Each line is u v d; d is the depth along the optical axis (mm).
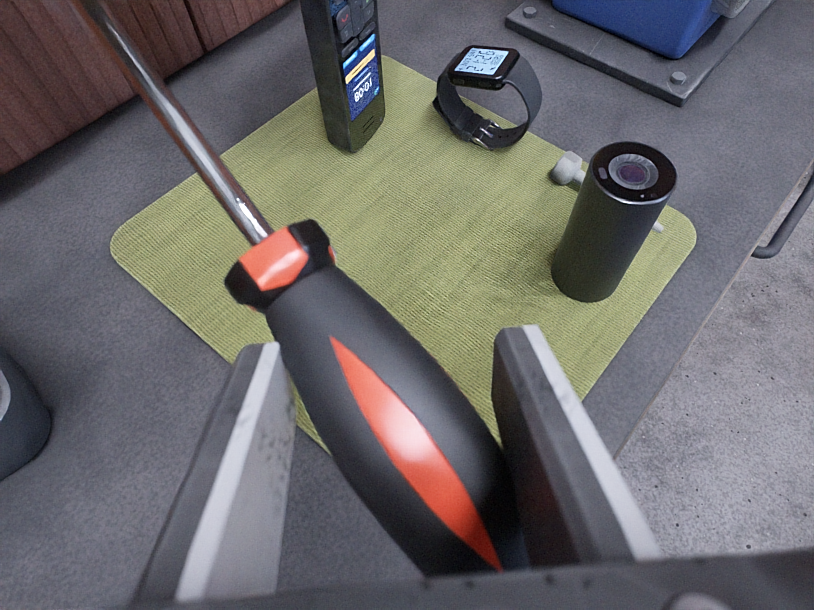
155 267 346
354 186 379
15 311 335
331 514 272
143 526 271
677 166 390
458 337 318
